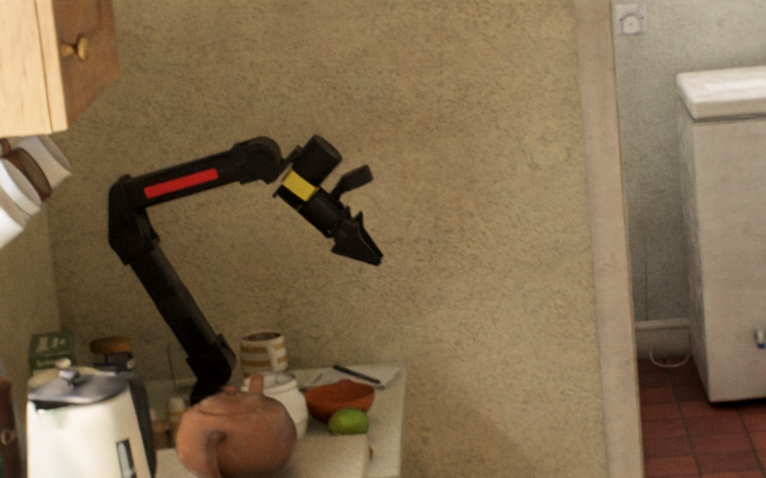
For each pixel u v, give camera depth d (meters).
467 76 3.978
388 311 4.080
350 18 3.961
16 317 3.743
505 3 3.946
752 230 5.918
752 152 5.870
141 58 3.988
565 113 3.987
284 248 4.059
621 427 4.101
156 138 4.021
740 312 5.970
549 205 4.026
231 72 3.989
